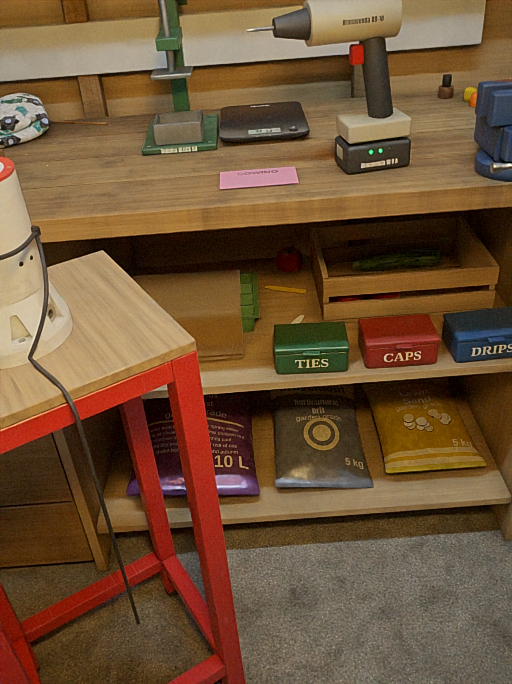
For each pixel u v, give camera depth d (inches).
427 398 63.57
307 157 44.83
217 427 61.46
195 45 53.67
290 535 62.09
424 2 52.50
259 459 62.96
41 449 51.20
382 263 59.88
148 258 66.60
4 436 27.92
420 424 60.85
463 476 59.48
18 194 28.35
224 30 53.11
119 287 35.80
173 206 39.27
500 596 55.43
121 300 34.62
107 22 52.45
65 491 53.99
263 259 64.93
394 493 58.37
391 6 36.75
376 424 63.36
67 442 51.14
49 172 45.77
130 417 45.31
